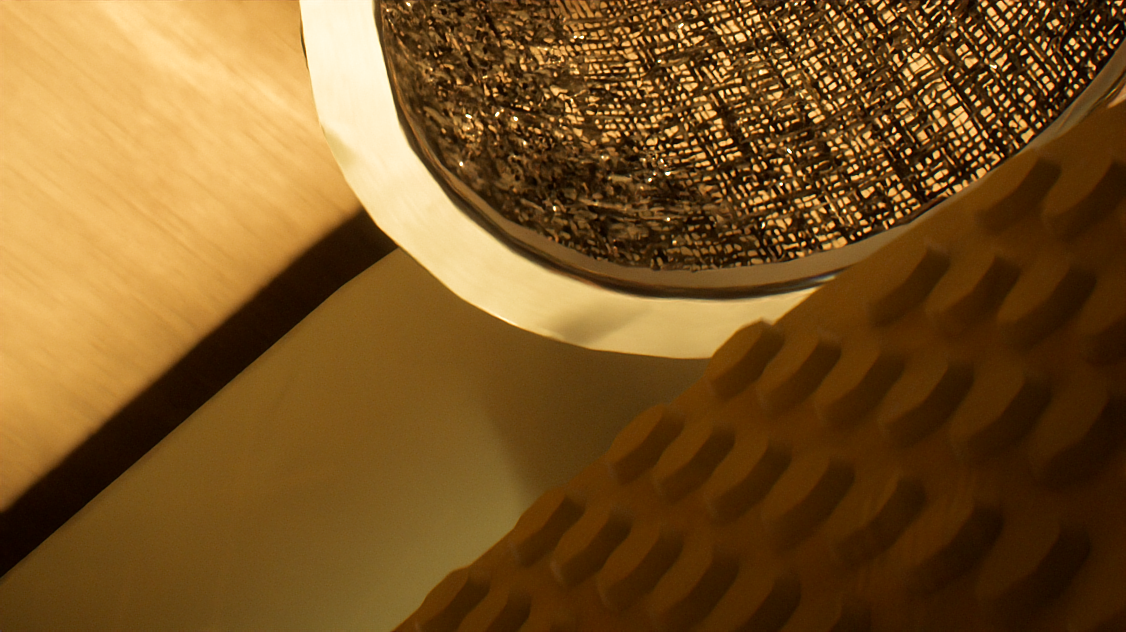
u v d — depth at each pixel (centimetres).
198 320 31.6
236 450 30.0
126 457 32.2
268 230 31.2
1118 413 7.4
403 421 28.6
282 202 31.1
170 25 29.7
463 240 24.2
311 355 30.1
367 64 23.1
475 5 28.6
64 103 29.8
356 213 31.4
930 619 7.4
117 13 29.4
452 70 26.9
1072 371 7.9
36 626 30.3
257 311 31.7
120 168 30.4
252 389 30.4
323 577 28.0
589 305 24.8
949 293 8.8
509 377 28.2
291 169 30.9
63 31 29.4
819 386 9.2
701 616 8.5
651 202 26.4
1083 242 8.5
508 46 28.1
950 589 7.5
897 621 7.6
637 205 26.2
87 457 32.1
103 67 29.7
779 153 27.0
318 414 29.5
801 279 25.4
